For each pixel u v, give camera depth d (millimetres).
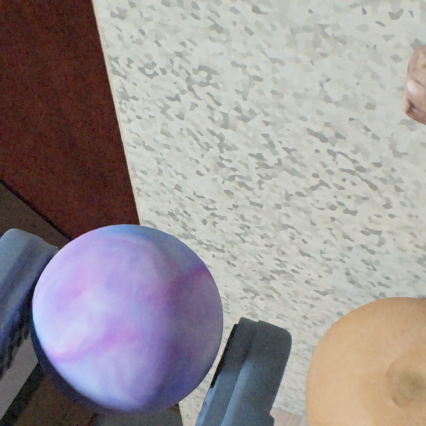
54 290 172
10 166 2248
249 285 397
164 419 3066
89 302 167
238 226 362
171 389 172
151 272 167
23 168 2219
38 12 1670
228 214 358
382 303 319
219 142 322
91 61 1708
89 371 169
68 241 2381
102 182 2067
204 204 362
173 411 3075
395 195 295
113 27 301
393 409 299
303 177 313
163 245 172
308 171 309
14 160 2209
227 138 318
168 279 168
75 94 1829
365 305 324
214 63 289
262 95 289
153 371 167
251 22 265
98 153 1971
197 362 171
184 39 287
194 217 374
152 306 165
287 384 462
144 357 166
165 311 166
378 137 277
